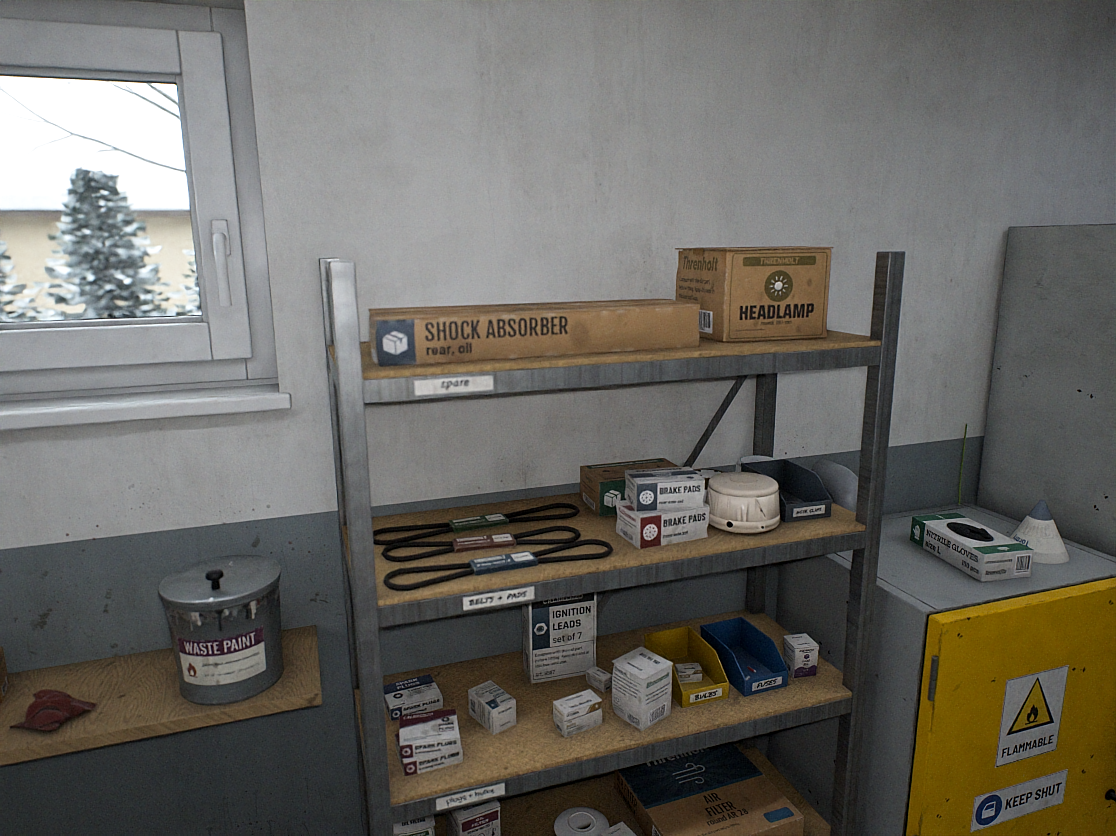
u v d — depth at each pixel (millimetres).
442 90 1437
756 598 1873
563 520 1520
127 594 1440
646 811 1663
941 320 1930
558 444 1662
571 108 1521
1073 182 1977
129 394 1449
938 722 1477
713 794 1707
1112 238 1681
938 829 1542
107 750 1487
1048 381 1852
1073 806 1671
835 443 1903
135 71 1355
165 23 1363
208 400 1390
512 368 1177
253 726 1571
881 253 1374
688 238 1661
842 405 1886
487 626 1697
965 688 1482
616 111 1552
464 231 1503
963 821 1562
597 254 1601
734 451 1811
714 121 1624
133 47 1339
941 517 1785
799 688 1565
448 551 1362
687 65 1580
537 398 1624
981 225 1910
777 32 1629
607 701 1529
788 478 1648
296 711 1595
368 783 1239
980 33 1793
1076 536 1816
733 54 1607
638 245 1627
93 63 1326
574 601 1582
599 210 1583
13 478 1340
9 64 1292
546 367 1195
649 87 1564
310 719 1608
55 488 1365
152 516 1426
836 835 1635
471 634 1688
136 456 1396
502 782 1323
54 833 1487
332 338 1426
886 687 1576
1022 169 1915
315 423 1487
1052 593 1536
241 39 1406
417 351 1171
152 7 1352
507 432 1618
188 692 1302
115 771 1500
